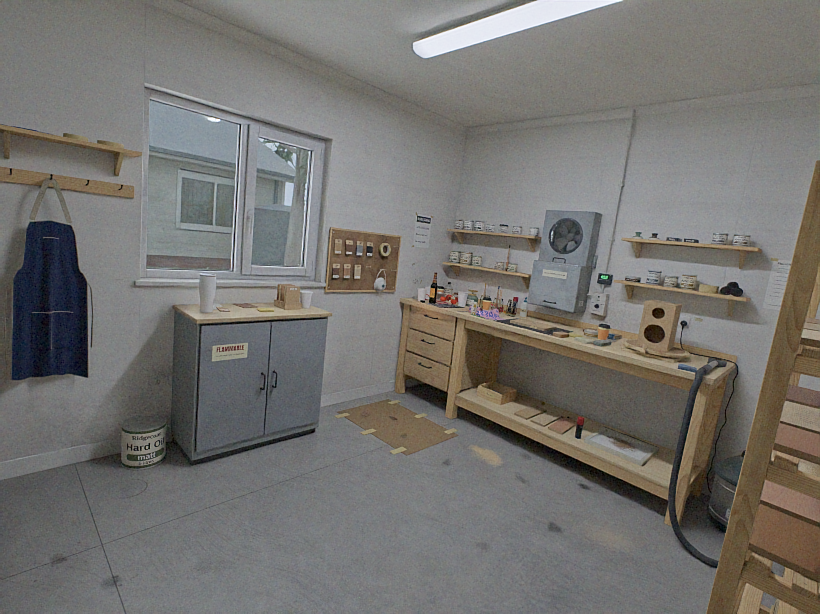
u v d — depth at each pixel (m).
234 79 2.592
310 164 3.165
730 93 2.634
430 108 3.618
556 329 3.150
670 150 2.923
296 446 2.824
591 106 3.132
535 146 3.632
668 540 2.295
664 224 2.959
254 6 2.247
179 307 2.520
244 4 2.238
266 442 2.788
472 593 1.793
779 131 2.523
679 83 2.577
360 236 3.448
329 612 1.626
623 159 3.138
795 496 1.300
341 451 2.827
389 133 3.491
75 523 1.926
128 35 2.198
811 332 1.093
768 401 0.971
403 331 3.933
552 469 2.914
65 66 2.052
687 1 1.787
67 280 2.168
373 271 3.612
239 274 2.928
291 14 2.286
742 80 2.443
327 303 3.369
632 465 2.635
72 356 2.259
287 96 2.840
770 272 2.567
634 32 2.072
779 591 0.971
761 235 2.592
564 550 2.122
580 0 1.741
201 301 2.450
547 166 3.559
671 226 2.930
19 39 1.929
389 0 2.041
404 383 4.015
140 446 2.357
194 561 1.791
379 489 2.453
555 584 1.895
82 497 2.100
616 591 1.896
